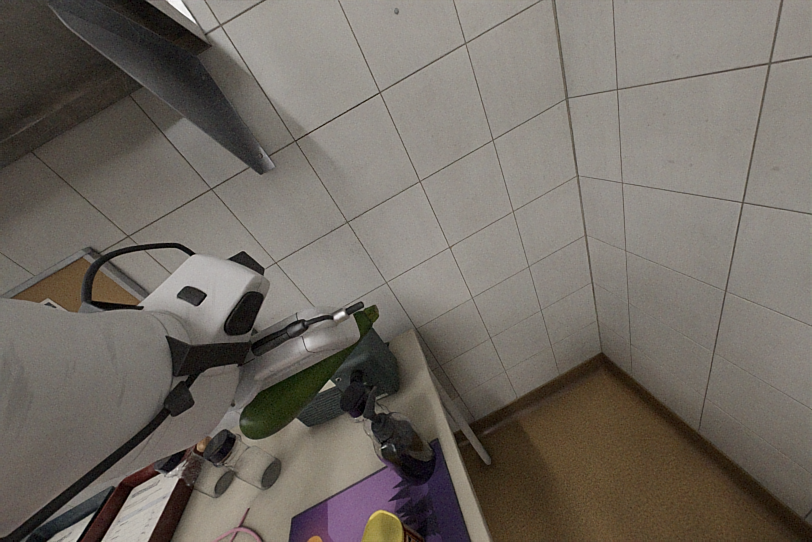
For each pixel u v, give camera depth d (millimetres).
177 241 555
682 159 457
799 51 297
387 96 529
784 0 289
